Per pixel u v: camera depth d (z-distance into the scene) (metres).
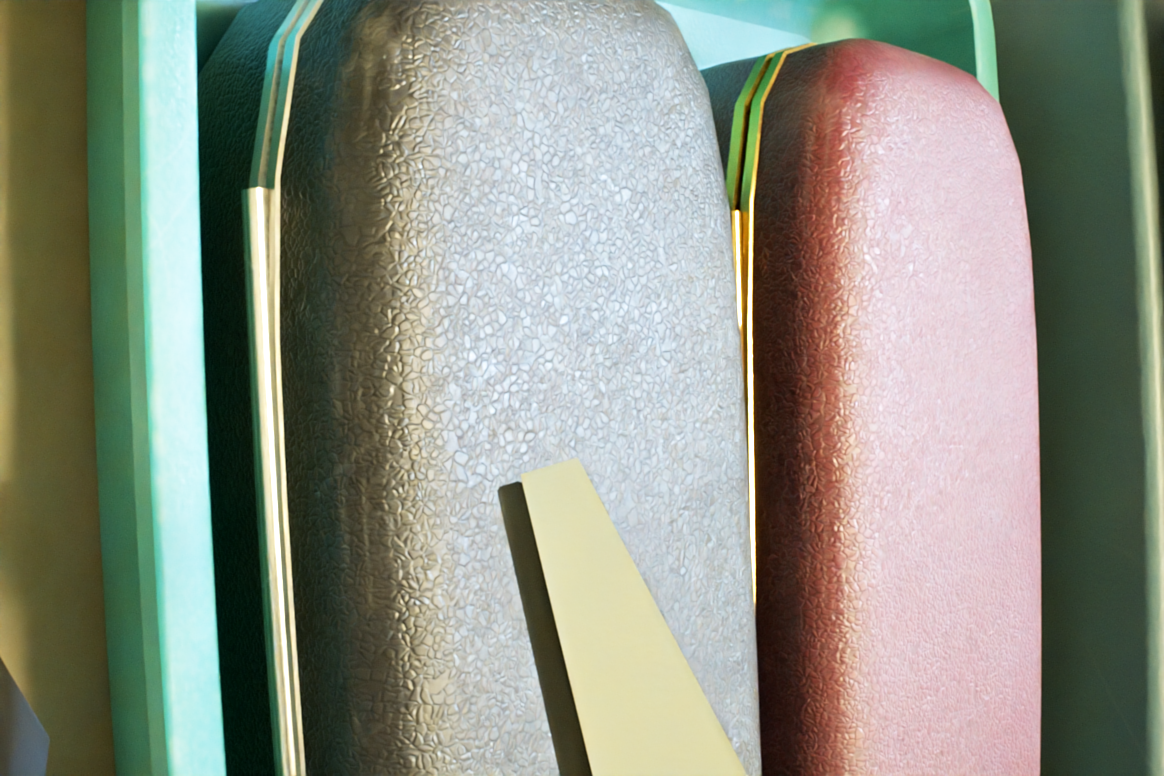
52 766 0.178
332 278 0.161
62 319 0.181
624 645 0.098
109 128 0.172
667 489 0.188
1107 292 0.287
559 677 0.099
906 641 0.226
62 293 0.181
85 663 0.182
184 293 0.159
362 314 0.160
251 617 0.172
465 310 0.165
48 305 0.180
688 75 0.194
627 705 0.094
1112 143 0.286
